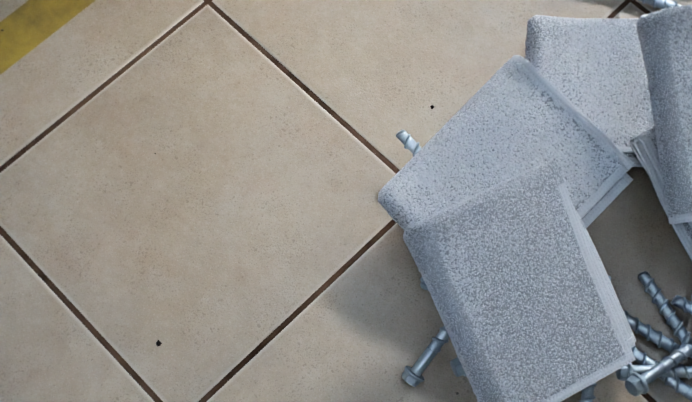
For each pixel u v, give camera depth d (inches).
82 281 35.02
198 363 33.90
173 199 36.10
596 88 36.02
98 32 38.69
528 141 33.70
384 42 38.36
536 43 36.21
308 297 34.73
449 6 38.91
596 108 35.77
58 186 36.36
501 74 33.99
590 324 31.74
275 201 36.02
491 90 33.87
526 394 30.89
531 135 33.73
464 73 37.83
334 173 36.38
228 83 37.80
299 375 33.70
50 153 36.84
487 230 30.94
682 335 33.52
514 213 31.25
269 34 38.56
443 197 33.50
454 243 30.60
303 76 37.87
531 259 31.31
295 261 35.18
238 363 33.92
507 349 30.85
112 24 38.81
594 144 33.77
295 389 33.53
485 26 38.56
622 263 34.99
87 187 36.32
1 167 36.70
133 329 34.37
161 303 34.69
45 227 35.78
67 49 38.43
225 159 36.65
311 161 36.57
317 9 38.94
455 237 30.63
